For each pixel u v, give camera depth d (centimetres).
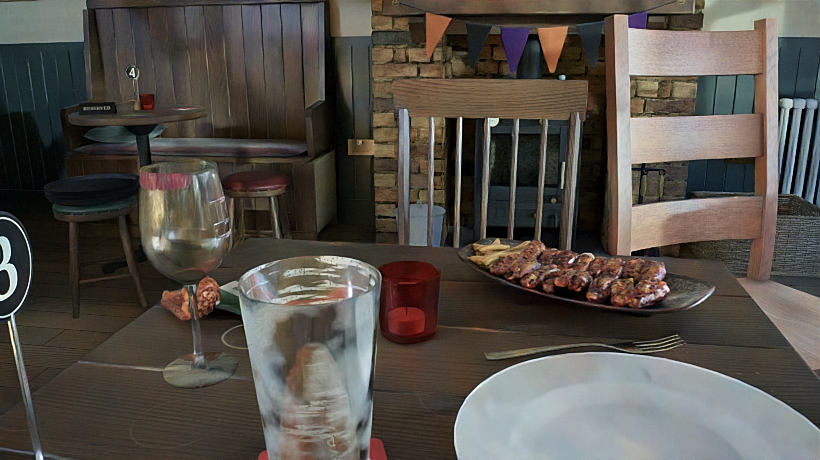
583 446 47.9
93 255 324.2
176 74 362.3
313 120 322.8
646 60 148.2
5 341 230.1
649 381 54.7
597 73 332.4
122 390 57.2
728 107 326.8
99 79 367.7
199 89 362.7
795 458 44.0
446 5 280.1
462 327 69.7
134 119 265.8
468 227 363.7
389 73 311.2
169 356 63.5
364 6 340.9
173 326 70.2
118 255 324.0
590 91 335.7
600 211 344.8
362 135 360.2
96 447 49.0
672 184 305.0
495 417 49.6
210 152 331.0
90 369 60.9
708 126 155.5
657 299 70.0
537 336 67.3
